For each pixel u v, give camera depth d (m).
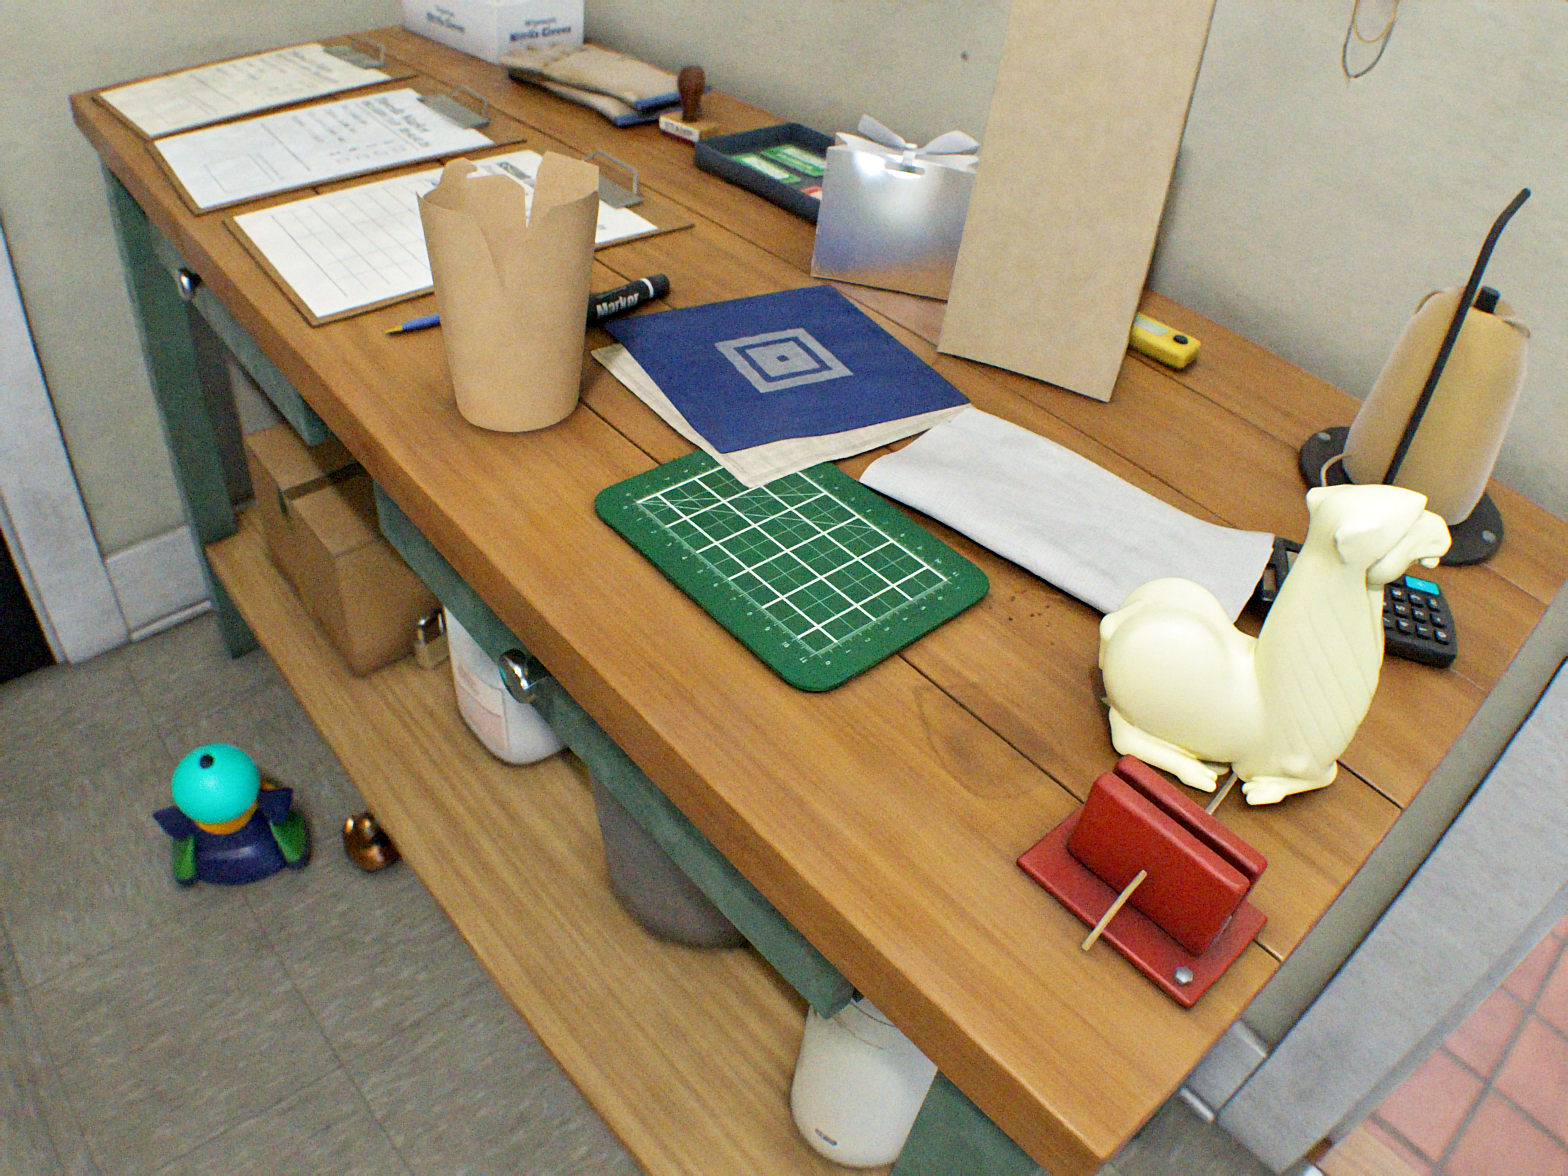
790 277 0.831
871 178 0.785
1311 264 0.798
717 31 1.197
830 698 0.507
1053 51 0.643
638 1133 0.959
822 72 1.105
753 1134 0.968
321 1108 1.145
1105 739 0.501
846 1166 0.951
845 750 0.484
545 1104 1.184
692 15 1.217
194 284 0.981
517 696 0.641
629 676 0.507
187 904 1.320
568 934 1.113
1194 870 0.392
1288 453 0.708
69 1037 1.155
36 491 1.419
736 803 0.458
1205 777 0.476
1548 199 0.640
